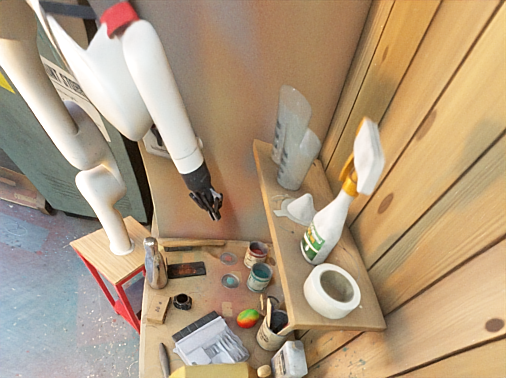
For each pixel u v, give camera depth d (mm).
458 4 339
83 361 1396
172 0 437
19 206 1555
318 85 524
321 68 507
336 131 562
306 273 453
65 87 1117
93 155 661
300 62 495
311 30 473
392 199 415
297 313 417
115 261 962
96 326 1484
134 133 422
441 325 355
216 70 487
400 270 425
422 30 376
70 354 1379
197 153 453
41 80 555
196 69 484
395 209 412
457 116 320
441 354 360
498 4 303
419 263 379
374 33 461
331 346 716
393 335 470
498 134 282
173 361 758
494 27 302
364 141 277
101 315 1515
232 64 484
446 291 338
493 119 288
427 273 367
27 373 1272
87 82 394
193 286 855
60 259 1527
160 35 457
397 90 407
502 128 280
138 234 1037
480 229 288
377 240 473
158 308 761
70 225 1625
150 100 382
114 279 938
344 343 651
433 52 358
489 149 290
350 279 435
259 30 462
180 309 814
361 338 577
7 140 1270
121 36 380
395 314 458
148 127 435
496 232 274
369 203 476
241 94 515
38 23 1016
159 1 438
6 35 494
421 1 383
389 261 450
